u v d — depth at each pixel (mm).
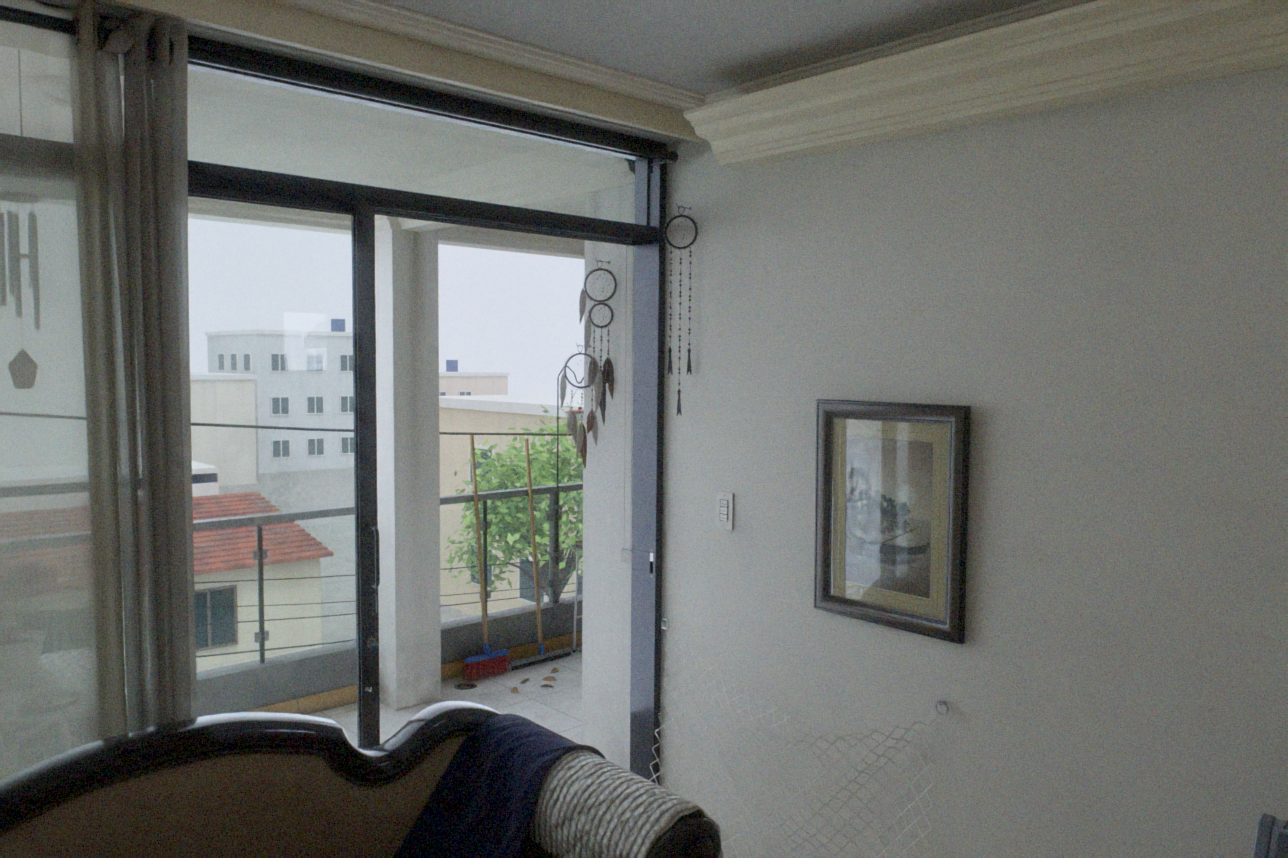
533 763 2120
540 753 2142
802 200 2651
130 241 1900
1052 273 2140
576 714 4429
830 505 2598
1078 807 2146
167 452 1960
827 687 2656
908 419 2397
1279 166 1809
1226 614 1908
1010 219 2208
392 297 4311
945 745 2389
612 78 2593
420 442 4452
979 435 2287
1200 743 1953
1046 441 2166
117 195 1870
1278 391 1826
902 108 2276
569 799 2003
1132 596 2041
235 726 1938
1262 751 1870
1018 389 2210
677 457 3064
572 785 2025
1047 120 2134
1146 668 2025
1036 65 2014
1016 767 2252
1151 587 2011
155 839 1794
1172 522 1976
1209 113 1894
